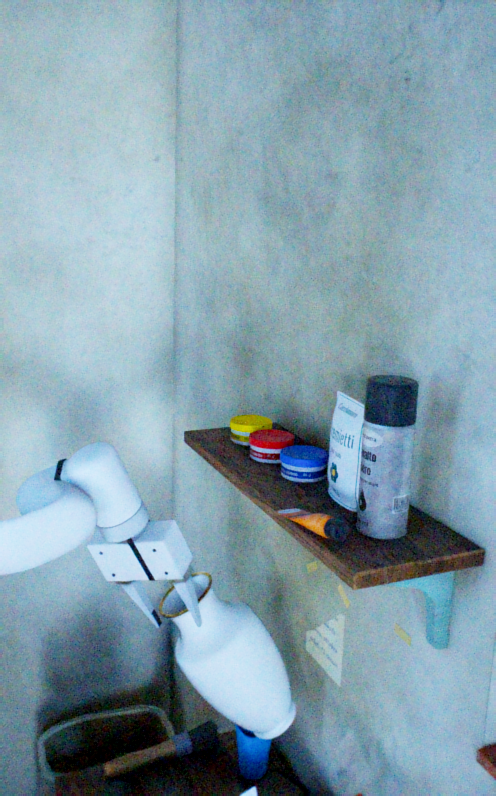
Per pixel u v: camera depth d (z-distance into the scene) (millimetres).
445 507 1001
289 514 1000
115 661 2136
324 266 1249
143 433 2024
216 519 1784
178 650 1268
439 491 1010
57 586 2019
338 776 1315
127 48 1798
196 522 1921
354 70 1137
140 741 2098
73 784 1402
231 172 1582
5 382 1852
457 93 931
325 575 1313
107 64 1788
